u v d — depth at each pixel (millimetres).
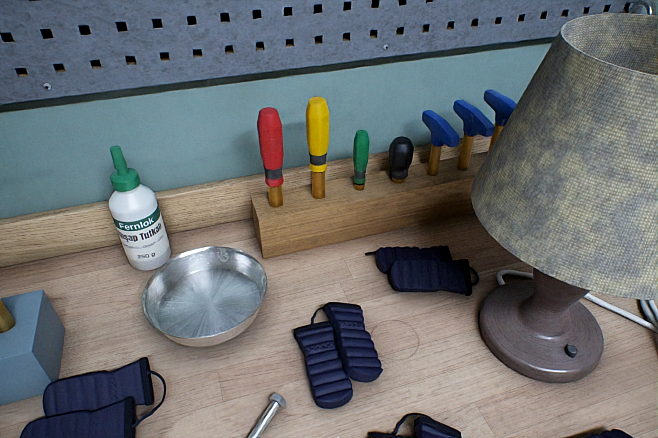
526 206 394
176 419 495
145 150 646
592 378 534
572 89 351
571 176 360
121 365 545
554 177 371
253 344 568
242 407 506
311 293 631
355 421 494
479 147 814
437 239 714
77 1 499
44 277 652
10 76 522
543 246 389
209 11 546
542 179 379
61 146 608
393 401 512
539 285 513
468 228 734
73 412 473
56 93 547
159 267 608
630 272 363
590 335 550
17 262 668
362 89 695
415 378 533
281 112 676
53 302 617
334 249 697
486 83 759
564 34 410
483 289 637
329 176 750
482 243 708
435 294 630
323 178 654
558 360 525
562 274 385
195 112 636
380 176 717
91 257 682
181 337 525
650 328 584
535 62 764
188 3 534
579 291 488
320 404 499
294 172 728
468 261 636
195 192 690
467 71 734
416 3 618
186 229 725
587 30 425
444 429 465
